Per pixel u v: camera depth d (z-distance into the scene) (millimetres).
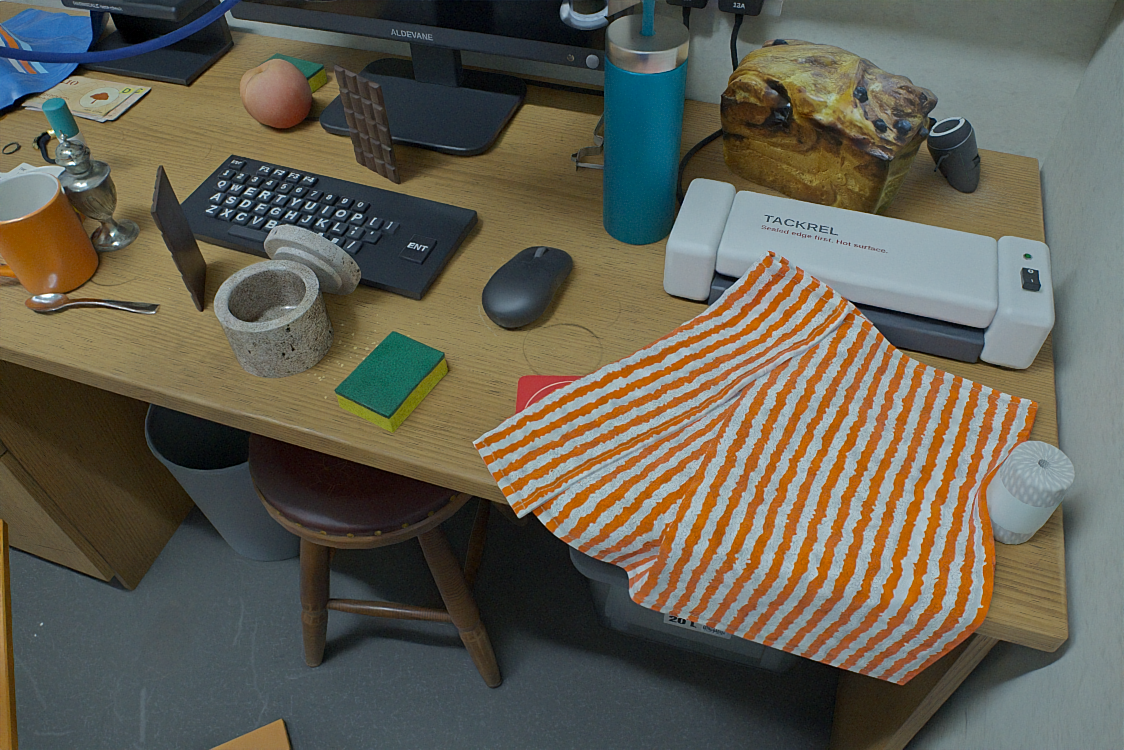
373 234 835
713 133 964
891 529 620
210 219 866
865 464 655
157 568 1435
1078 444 661
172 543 1468
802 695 1274
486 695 1284
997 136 949
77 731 1251
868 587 593
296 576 1423
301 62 1059
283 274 748
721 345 741
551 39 893
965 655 708
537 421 685
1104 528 577
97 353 759
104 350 762
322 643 1278
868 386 705
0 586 641
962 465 657
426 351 721
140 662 1323
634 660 1317
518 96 1011
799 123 810
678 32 712
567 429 681
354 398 688
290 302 774
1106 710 510
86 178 805
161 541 1451
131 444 1326
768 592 621
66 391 1173
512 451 667
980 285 701
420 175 931
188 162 958
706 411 691
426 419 702
